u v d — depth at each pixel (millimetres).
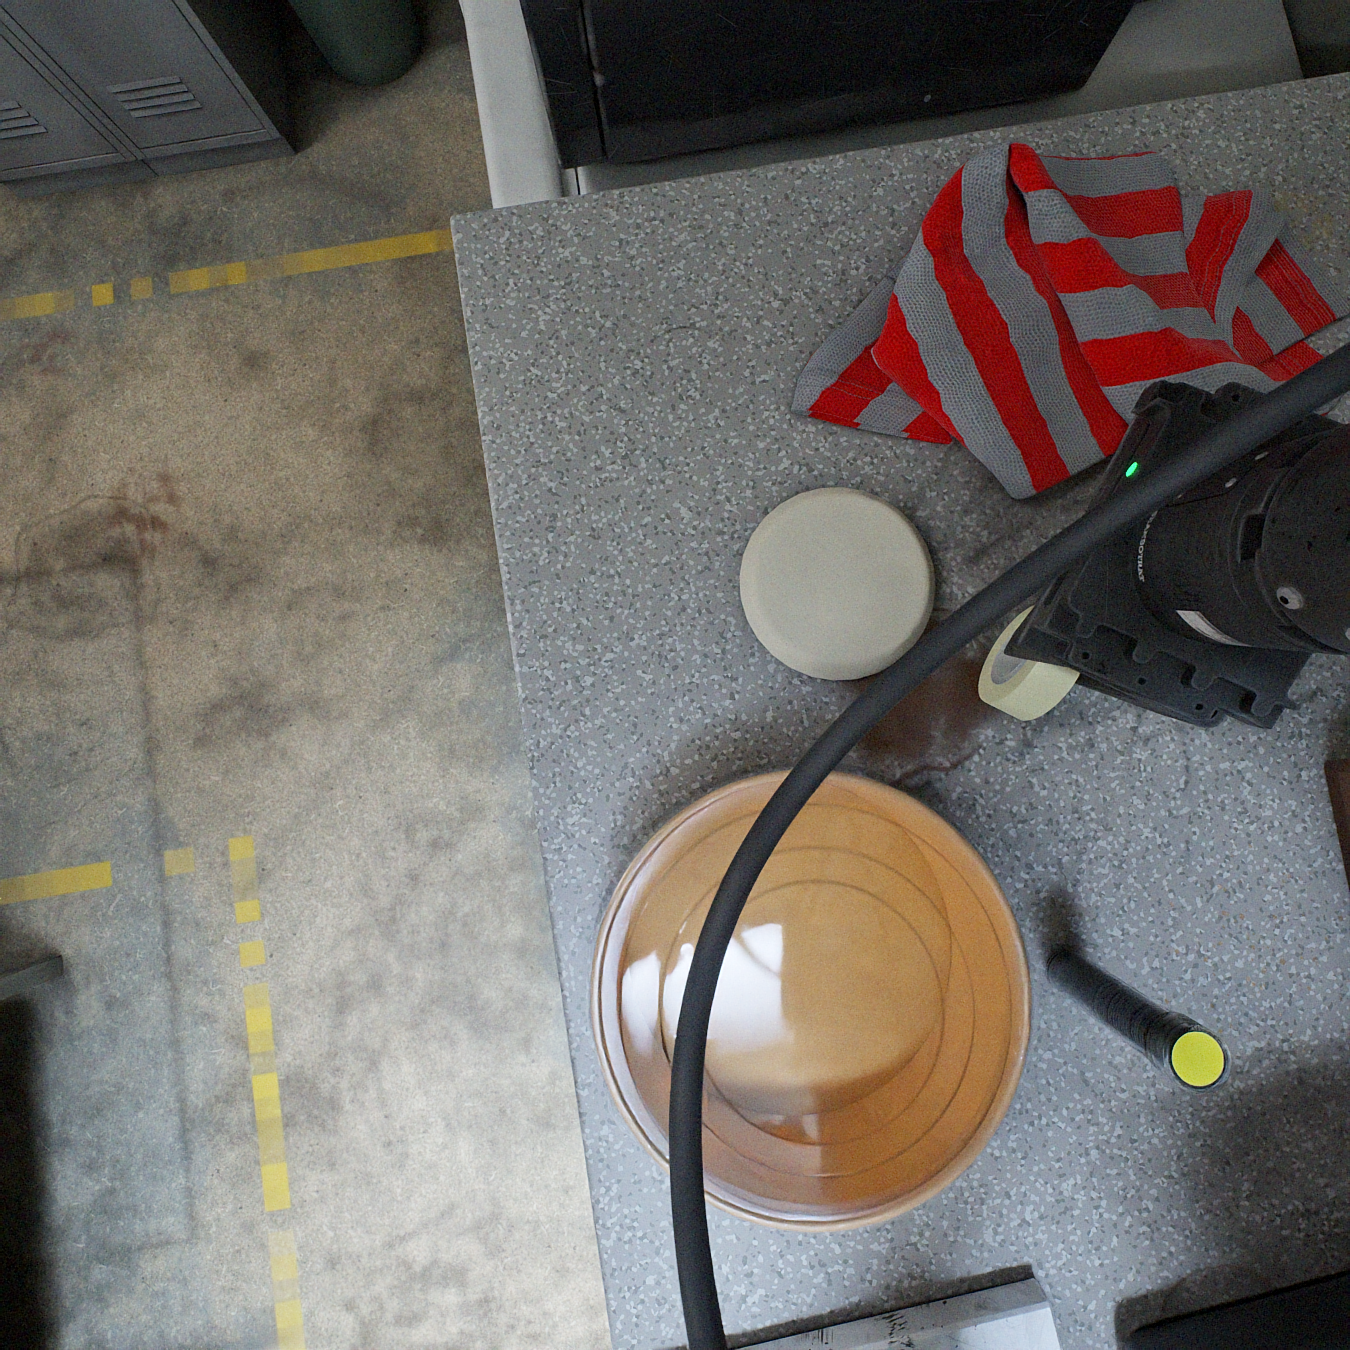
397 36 1288
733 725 324
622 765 323
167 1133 1162
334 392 1291
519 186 419
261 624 1248
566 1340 1129
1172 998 312
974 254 320
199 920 1197
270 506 1270
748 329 344
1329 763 318
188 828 1212
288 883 1203
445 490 1272
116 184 1334
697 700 325
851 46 350
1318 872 317
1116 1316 299
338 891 1201
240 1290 1138
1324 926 315
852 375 332
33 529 1267
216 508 1270
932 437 334
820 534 317
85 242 1322
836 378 329
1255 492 149
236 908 1198
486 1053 1174
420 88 1353
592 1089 308
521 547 333
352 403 1289
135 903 1200
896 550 317
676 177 415
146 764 1224
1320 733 323
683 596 330
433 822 1212
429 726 1229
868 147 416
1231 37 423
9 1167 1158
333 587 1255
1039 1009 311
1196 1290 300
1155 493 93
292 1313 1134
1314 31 437
